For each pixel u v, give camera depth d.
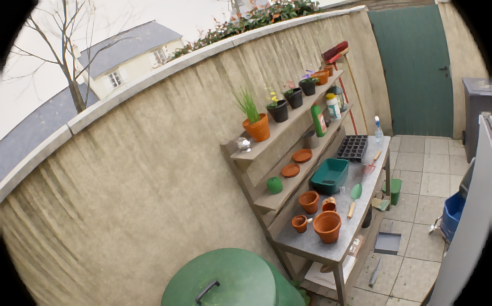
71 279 0.596
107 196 0.736
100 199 0.716
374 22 2.193
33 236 0.504
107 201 0.736
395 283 1.331
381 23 2.136
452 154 2.038
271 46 1.311
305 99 1.322
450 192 1.676
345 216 1.214
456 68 1.715
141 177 0.834
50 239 0.557
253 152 0.995
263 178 1.240
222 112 1.091
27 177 0.504
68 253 0.605
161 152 0.890
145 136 0.838
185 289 0.744
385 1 3.002
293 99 1.215
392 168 2.462
